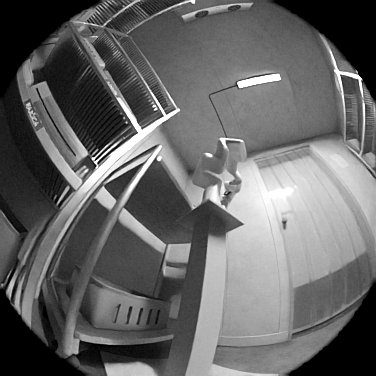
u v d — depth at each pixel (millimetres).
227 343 402
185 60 1071
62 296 192
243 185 1447
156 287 827
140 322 276
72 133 281
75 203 244
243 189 1404
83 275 159
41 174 295
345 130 593
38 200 353
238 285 734
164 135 1771
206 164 698
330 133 1098
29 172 292
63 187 293
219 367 146
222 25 578
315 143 1206
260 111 1374
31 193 315
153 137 1500
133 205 774
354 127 496
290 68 756
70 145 276
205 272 337
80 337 66
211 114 1572
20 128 132
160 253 1135
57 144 233
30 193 309
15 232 88
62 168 220
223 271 379
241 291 688
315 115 1060
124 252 800
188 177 2180
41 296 169
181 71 1193
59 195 344
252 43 694
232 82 1196
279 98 1149
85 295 225
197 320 228
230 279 799
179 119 1695
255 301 580
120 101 444
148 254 1000
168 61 1095
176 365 118
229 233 1108
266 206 1091
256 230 989
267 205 1092
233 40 738
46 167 253
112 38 342
